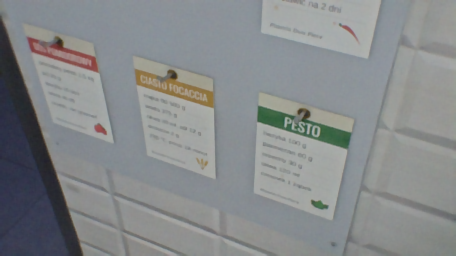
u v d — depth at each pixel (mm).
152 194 806
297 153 591
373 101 505
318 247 691
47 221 1934
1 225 1921
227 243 803
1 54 738
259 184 655
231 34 527
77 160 837
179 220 821
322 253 715
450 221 577
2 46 725
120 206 873
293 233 694
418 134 522
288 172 618
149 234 891
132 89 648
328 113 536
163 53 585
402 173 563
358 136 540
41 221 1934
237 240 785
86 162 829
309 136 567
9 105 2415
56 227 1914
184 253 881
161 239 884
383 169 571
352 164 569
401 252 644
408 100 502
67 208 957
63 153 842
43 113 769
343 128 540
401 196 585
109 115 703
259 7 493
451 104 485
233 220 757
